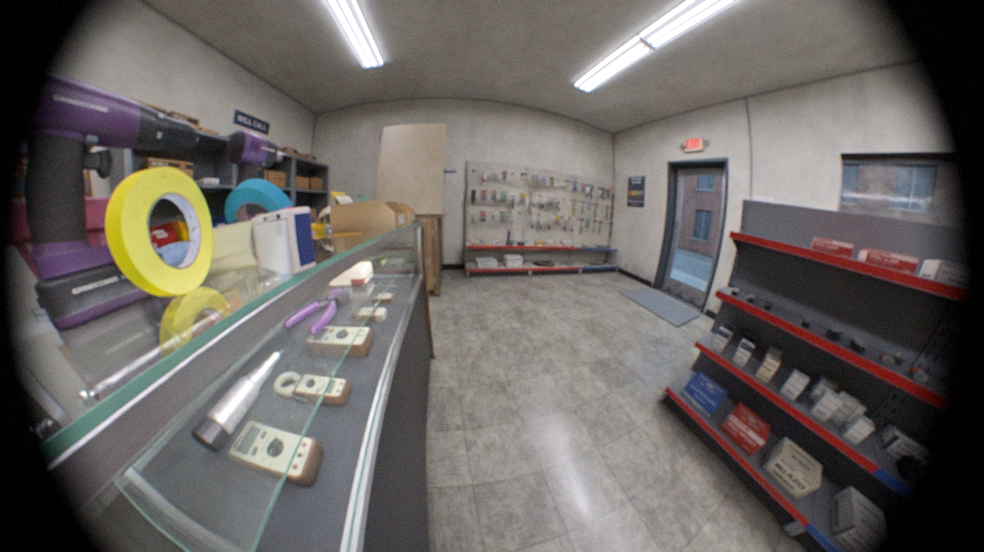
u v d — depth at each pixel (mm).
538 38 1142
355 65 1293
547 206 3339
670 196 2237
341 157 2471
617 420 755
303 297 147
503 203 3193
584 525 291
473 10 821
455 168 2937
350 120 2297
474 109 2675
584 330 1690
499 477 546
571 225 3401
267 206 153
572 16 766
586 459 581
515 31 1080
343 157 2481
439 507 395
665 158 2129
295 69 922
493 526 334
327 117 2153
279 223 123
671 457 433
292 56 731
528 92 2305
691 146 1578
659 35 584
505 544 264
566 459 602
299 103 1564
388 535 120
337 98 1854
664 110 1699
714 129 1158
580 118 2881
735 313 574
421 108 2512
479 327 1752
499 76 1941
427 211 2065
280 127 1395
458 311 2020
